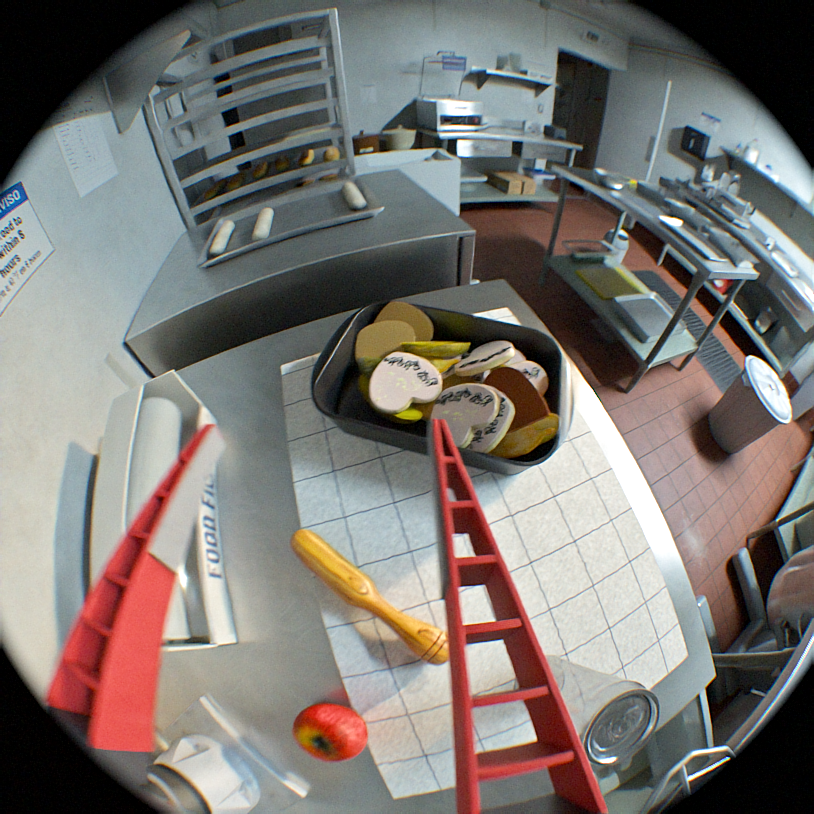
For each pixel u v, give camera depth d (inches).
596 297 62.65
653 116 60.49
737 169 45.41
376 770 7.39
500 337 17.27
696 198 60.60
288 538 13.49
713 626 28.46
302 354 19.54
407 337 17.19
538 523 13.27
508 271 83.82
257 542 13.35
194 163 34.40
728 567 36.56
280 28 28.58
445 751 7.87
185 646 7.54
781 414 32.71
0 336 5.97
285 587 12.25
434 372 15.60
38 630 4.57
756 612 26.54
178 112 24.58
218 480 15.09
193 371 19.56
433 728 8.58
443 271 25.72
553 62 61.47
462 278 27.01
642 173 85.60
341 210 26.58
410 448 14.80
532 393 13.24
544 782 6.24
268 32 28.40
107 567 2.00
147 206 22.35
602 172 44.86
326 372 15.57
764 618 24.72
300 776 6.87
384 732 8.51
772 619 16.76
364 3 36.13
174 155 23.75
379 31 47.97
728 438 47.68
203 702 8.25
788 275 38.04
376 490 14.54
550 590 11.60
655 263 92.99
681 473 49.04
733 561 35.53
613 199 41.18
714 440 51.99
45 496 8.76
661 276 87.73
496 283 22.79
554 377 15.18
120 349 19.03
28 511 7.11
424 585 12.16
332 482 14.81
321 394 15.25
